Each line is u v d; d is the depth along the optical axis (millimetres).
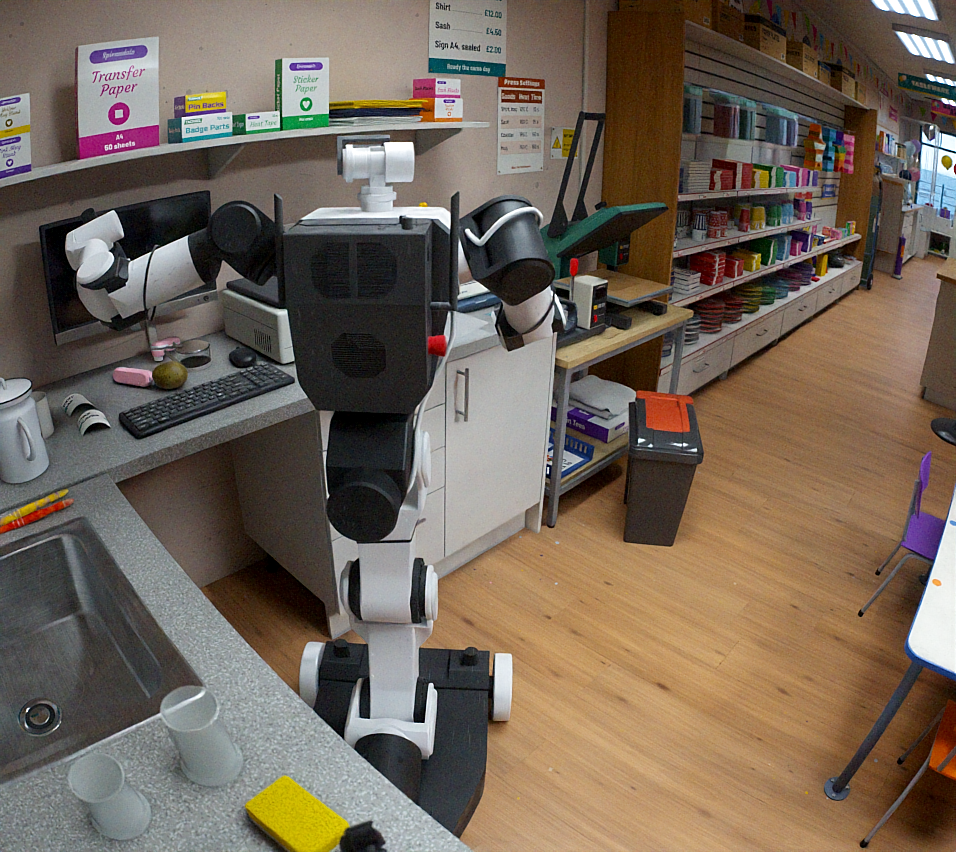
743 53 3581
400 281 919
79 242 1174
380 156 1025
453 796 1400
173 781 648
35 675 949
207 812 616
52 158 1473
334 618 2084
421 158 2394
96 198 1613
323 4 1872
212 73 1718
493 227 1022
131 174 1664
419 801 1351
